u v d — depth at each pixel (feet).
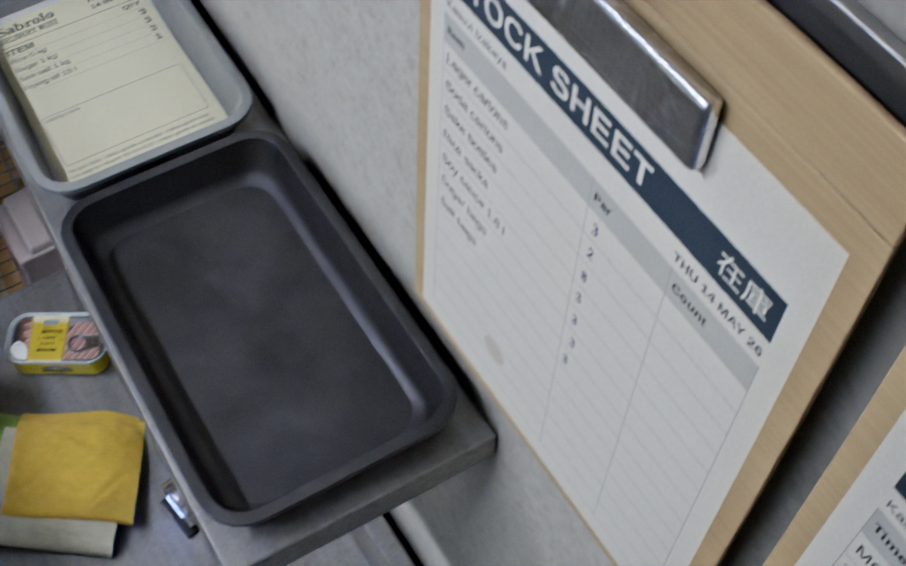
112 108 2.606
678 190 1.161
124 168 2.399
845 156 0.921
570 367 1.583
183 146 2.445
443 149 1.654
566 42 1.231
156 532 3.495
